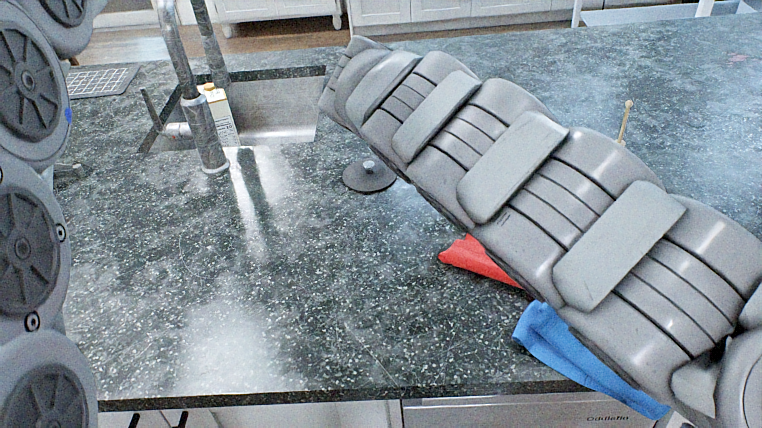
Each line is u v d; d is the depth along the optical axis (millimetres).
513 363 678
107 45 4049
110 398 687
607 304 317
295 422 810
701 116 1063
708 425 318
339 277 814
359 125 482
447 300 763
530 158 347
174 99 1341
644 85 1172
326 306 773
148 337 757
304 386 677
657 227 311
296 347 723
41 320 227
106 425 815
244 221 933
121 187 1040
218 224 932
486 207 349
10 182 219
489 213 348
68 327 783
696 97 1118
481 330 720
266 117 1483
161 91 1342
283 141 1483
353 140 1101
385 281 800
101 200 1013
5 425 195
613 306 314
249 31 4039
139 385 698
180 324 770
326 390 672
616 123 1069
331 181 1000
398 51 486
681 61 1240
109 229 946
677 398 305
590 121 1082
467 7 3582
